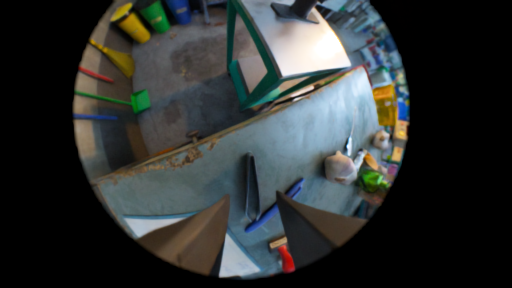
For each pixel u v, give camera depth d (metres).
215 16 1.012
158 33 0.872
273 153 0.124
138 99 0.764
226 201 0.062
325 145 0.139
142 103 0.769
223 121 0.881
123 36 0.615
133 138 0.616
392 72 2.611
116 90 0.537
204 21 0.980
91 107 0.286
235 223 0.103
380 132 0.156
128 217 0.068
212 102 0.886
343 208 0.135
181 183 0.101
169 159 0.103
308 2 0.150
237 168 0.115
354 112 0.165
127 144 0.530
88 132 0.238
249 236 0.101
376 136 0.162
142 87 0.786
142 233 0.066
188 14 0.839
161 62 0.847
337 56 0.217
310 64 0.187
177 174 0.102
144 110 0.763
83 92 0.220
